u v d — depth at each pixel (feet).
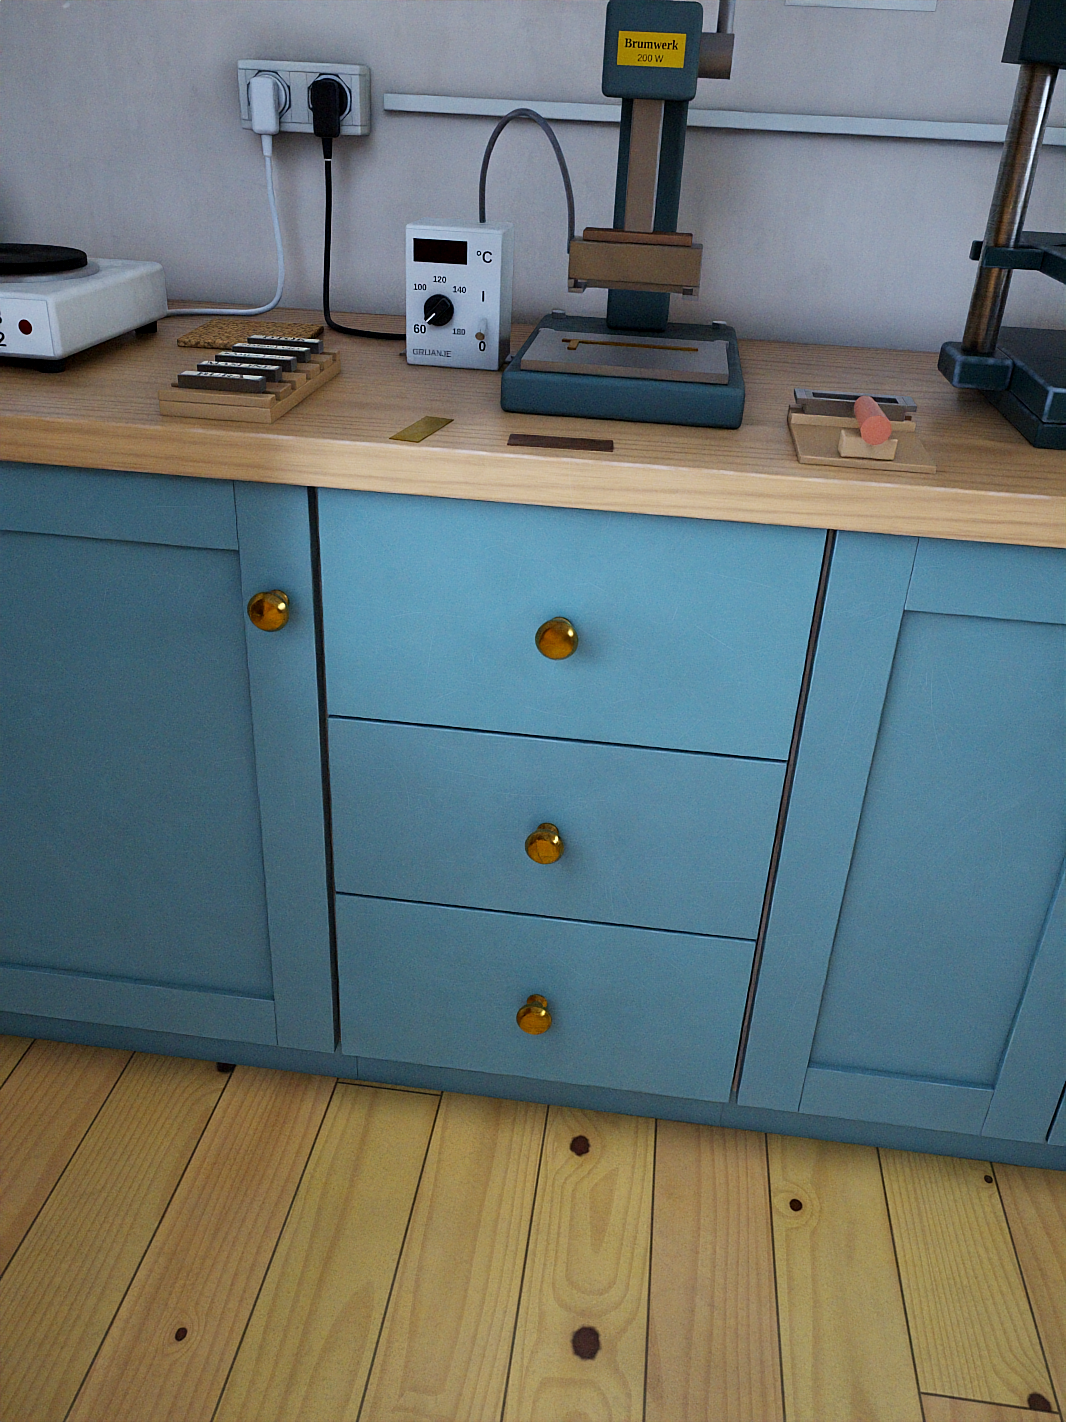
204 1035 3.927
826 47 3.895
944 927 3.382
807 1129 4.074
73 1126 3.996
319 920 3.630
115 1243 3.604
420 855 3.464
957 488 2.729
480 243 3.466
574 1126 4.094
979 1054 3.583
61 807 3.582
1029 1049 3.517
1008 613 2.894
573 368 3.120
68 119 4.297
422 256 3.502
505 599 3.045
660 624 3.023
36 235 4.507
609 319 3.728
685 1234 3.725
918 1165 4.011
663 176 3.514
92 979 3.872
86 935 3.817
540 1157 3.968
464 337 3.599
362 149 4.219
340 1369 3.284
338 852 3.497
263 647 3.202
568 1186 3.868
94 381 3.280
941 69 3.883
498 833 3.392
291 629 3.165
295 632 3.168
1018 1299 3.574
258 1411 3.170
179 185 4.356
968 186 4.033
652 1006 3.623
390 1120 4.081
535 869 3.436
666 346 3.344
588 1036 3.714
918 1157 4.042
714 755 3.192
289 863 3.540
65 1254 3.563
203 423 2.936
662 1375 3.310
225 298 4.529
